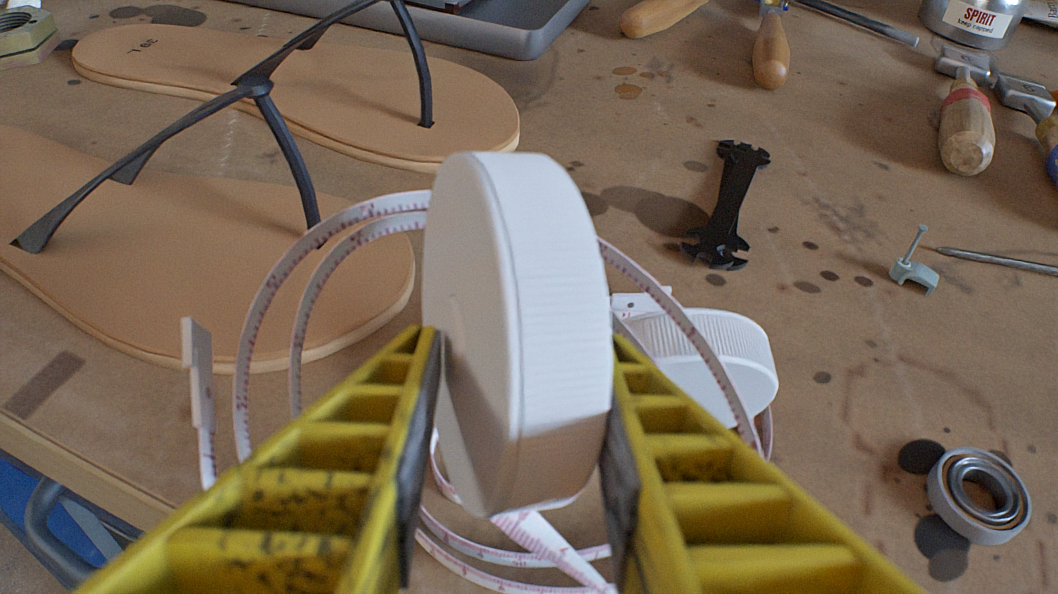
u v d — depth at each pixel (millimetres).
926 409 223
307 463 80
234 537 59
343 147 299
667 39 422
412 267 242
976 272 280
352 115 311
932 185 327
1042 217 317
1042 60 480
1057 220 317
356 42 385
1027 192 333
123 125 308
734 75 393
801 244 282
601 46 405
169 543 58
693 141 334
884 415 220
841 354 239
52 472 210
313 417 81
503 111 324
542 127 331
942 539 187
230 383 209
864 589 61
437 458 196
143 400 201
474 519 184
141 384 205
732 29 445
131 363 210
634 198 295
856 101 386
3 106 315
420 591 168
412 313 236
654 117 348
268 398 206
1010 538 186
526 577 173
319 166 294
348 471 81
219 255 238
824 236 288
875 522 191
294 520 70
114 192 259
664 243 275
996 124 386
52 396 198
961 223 306
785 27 458
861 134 357
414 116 314
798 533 70
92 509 364
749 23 456
